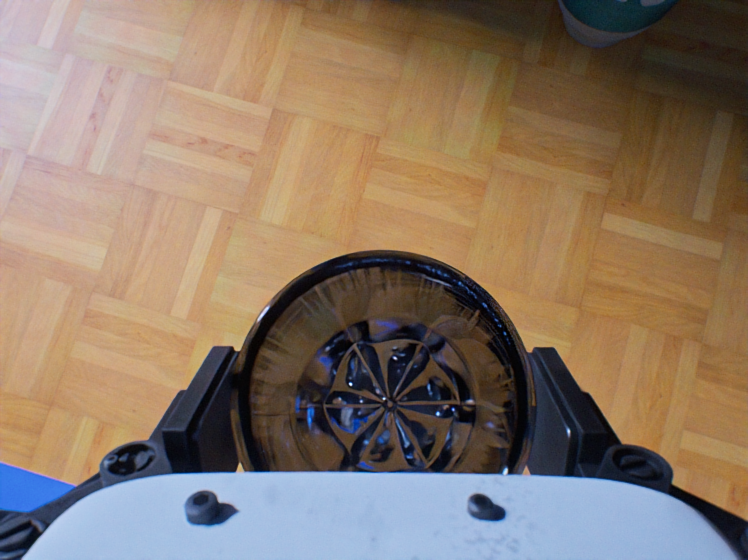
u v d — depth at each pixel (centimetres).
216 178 37.1
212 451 12.5
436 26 37.9
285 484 8.2
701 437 33.6
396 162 36.7
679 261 35.1
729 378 34.0
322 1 38.5
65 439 35.0
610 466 10.6
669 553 7.0
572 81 37.0
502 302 35.2
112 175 37.4
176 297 36.0
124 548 7.2
